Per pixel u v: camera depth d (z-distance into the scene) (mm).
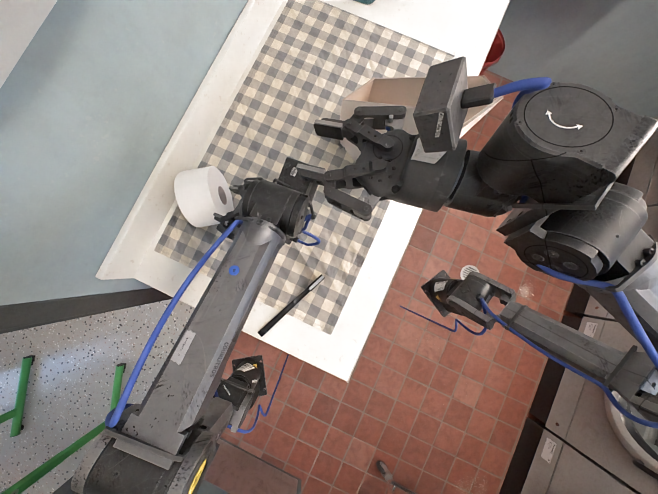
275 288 586
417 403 1371
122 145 441
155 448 169
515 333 371
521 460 1289
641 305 177
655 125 127
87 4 312
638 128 128
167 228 601
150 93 447
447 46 652
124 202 497
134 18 370
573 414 1144
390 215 605
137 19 374
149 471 167
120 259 525
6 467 1335
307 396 1376
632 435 910
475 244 1463
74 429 1356
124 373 1387
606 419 1024
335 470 1336
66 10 296
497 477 1332
